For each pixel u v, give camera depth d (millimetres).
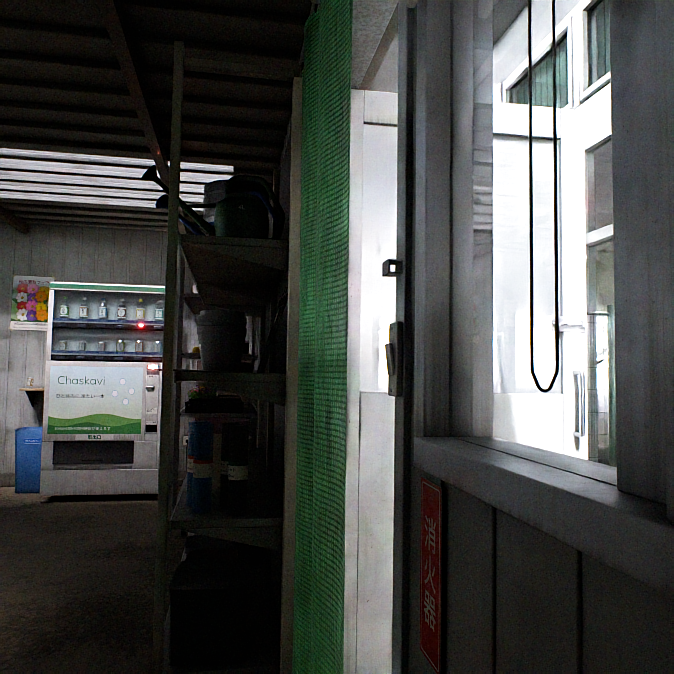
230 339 2316
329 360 1204
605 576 424
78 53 2502
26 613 2542
